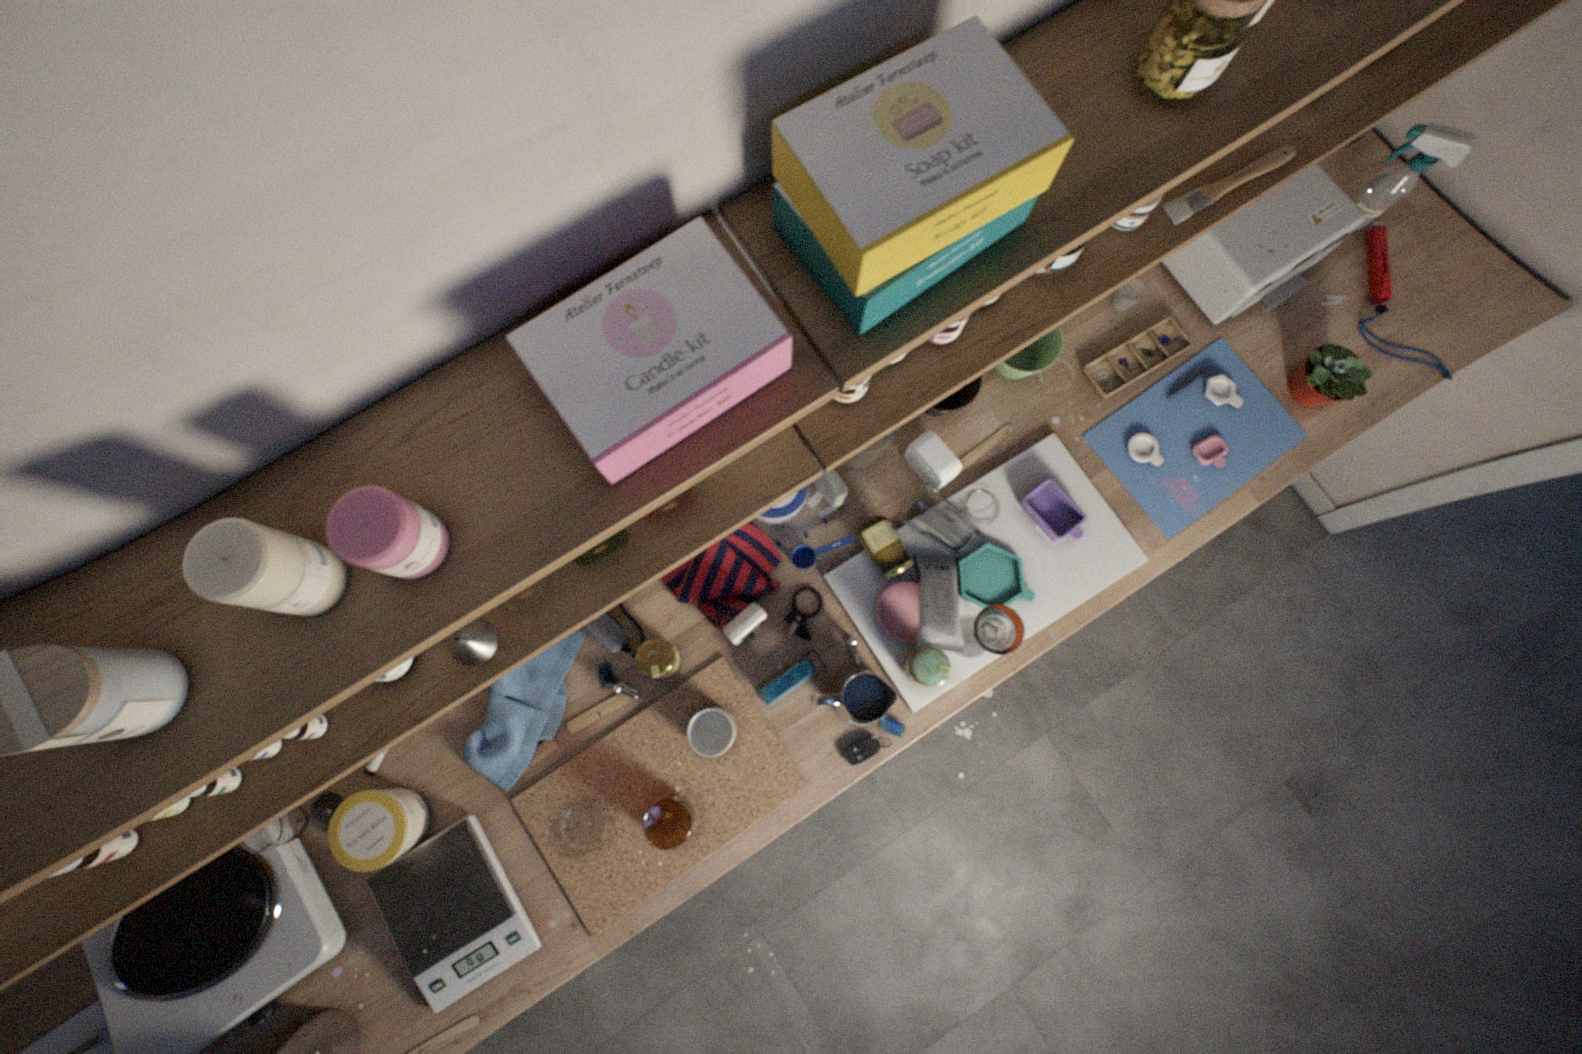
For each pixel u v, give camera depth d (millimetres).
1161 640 2342
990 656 1428
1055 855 2219
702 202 791
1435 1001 2163
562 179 652
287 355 644
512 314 771
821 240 714
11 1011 1329
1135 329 1571
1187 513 1494
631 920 1346
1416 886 2214
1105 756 2274
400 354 727
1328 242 1452
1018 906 2192
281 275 572
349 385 723
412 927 1302
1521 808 2260
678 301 711
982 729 2287
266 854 1296
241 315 582
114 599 723
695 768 1391
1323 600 2369
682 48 605
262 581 613
